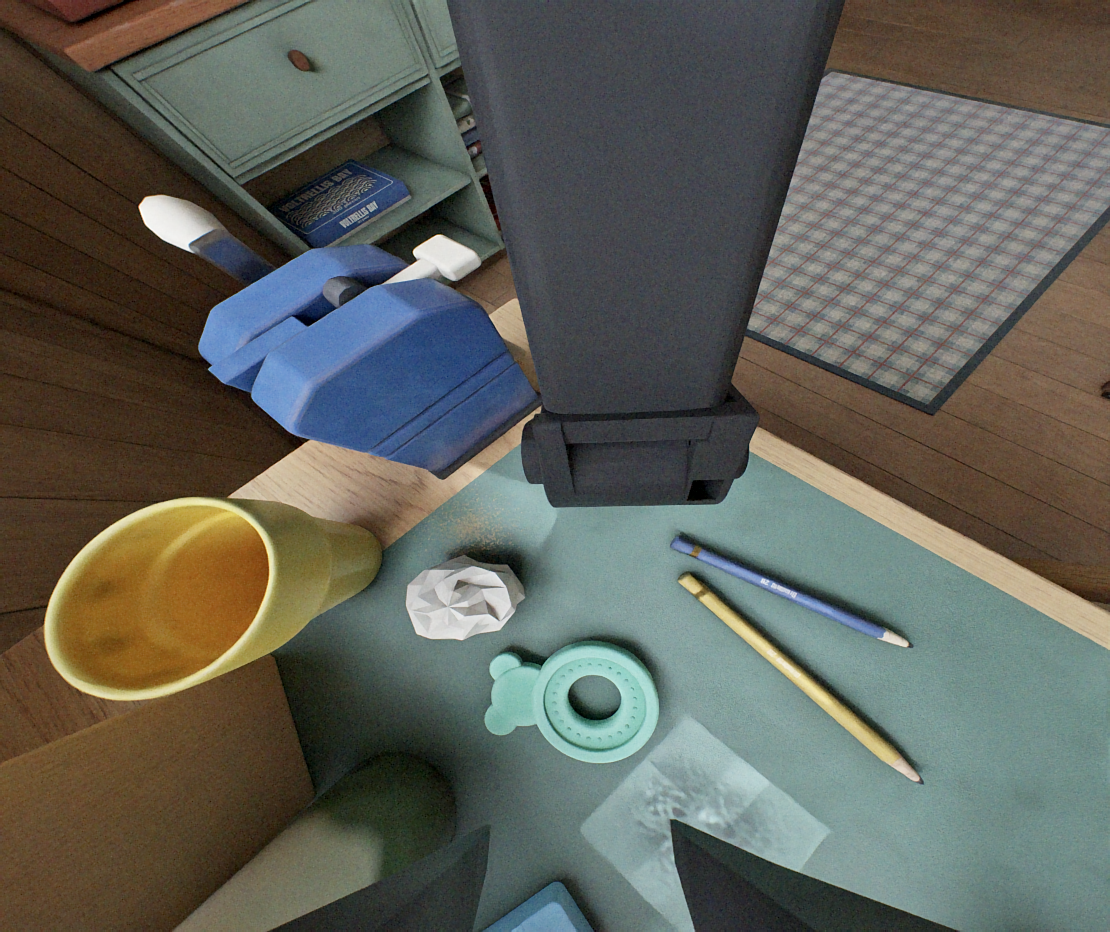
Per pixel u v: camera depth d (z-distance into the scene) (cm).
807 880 6.0
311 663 21.3
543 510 23.4
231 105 60.8
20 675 22.6
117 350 89.6
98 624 15.0
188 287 103.2
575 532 22.7
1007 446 92.1
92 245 85.2
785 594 19.6
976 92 141.3
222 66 57.1
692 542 21.4
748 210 5.7
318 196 93.3
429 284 14.0
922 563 20.3
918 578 20.0
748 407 9.0
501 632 21.0
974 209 119.9
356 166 96.6
